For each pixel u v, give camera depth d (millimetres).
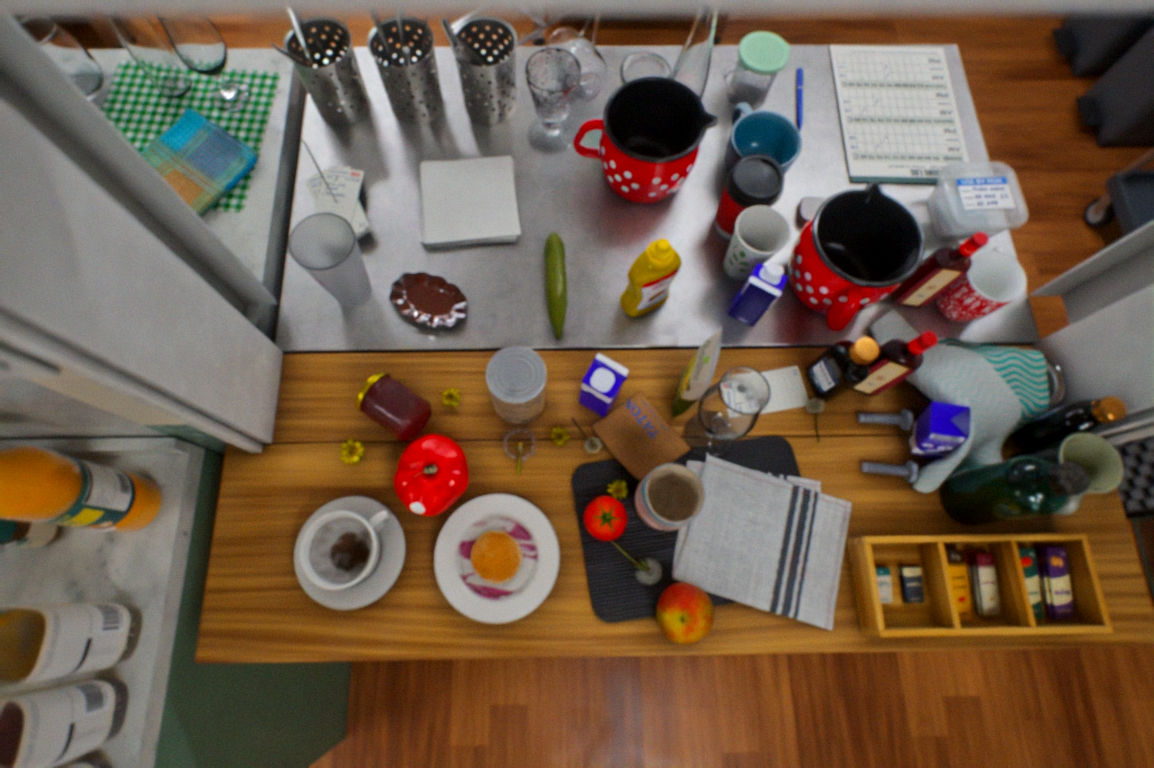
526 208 1016
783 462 884
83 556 841
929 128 1066
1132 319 786
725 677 1621
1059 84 2238
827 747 1572
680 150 1030
